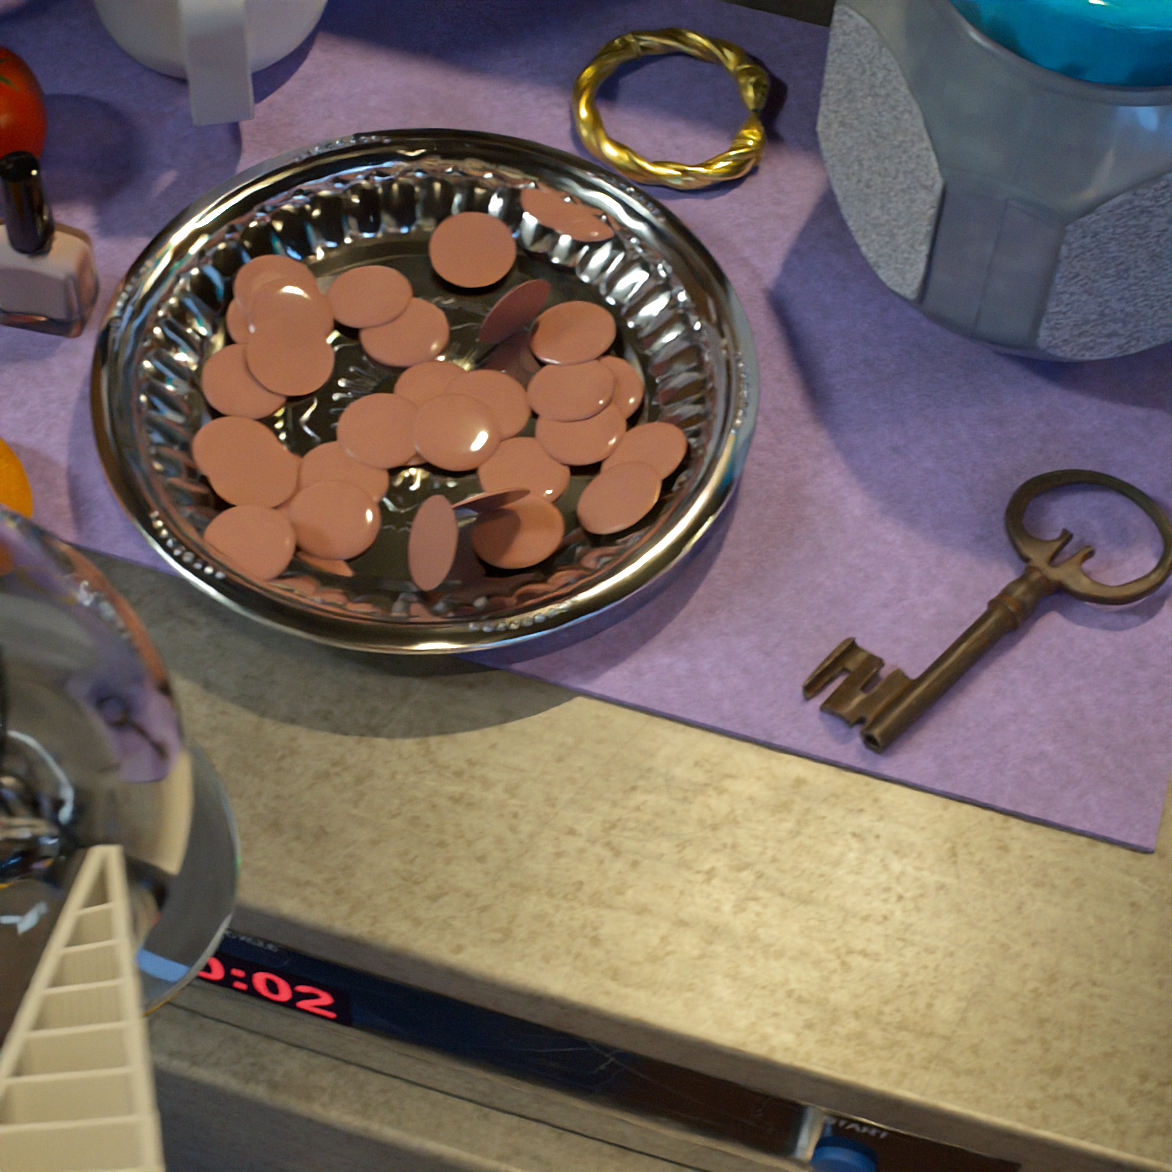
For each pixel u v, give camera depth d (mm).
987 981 722
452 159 870
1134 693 775
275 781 756
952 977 722
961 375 846
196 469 810
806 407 837
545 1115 792
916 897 737
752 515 811
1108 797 754
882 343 853
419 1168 811
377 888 736
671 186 886
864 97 800
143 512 776
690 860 743
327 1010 775
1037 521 812
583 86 908
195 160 896
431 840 745
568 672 777
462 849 744
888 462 825
